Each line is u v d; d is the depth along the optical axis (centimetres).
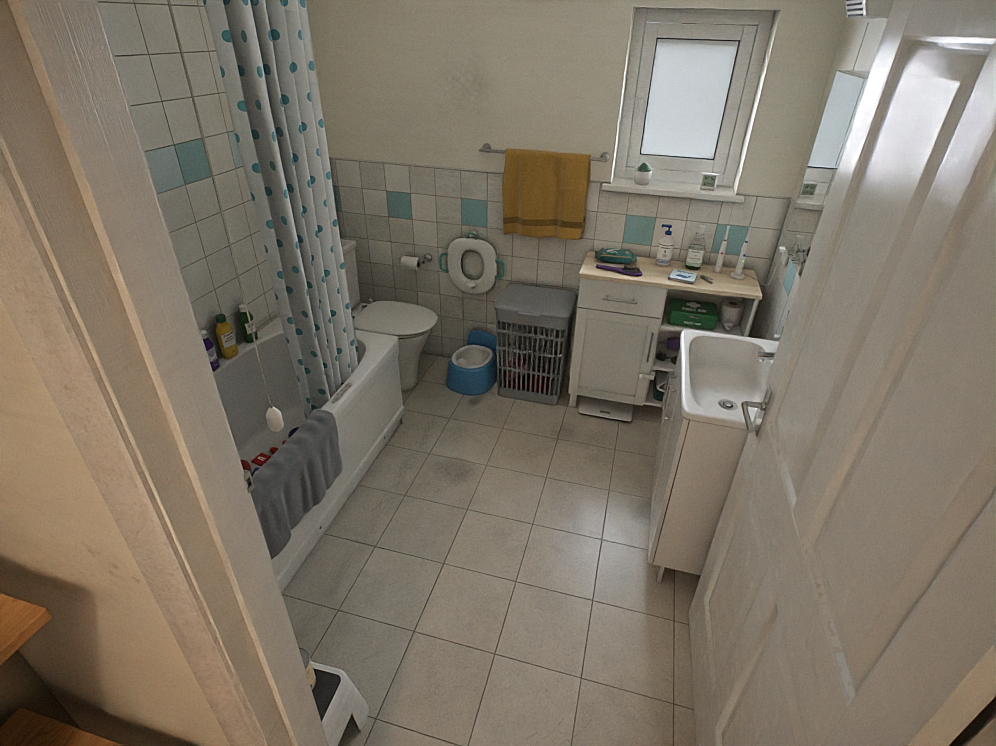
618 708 177.5
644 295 267.3
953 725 64.9
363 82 283.1
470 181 294.6
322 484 213.2
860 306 100.0
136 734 109.3
